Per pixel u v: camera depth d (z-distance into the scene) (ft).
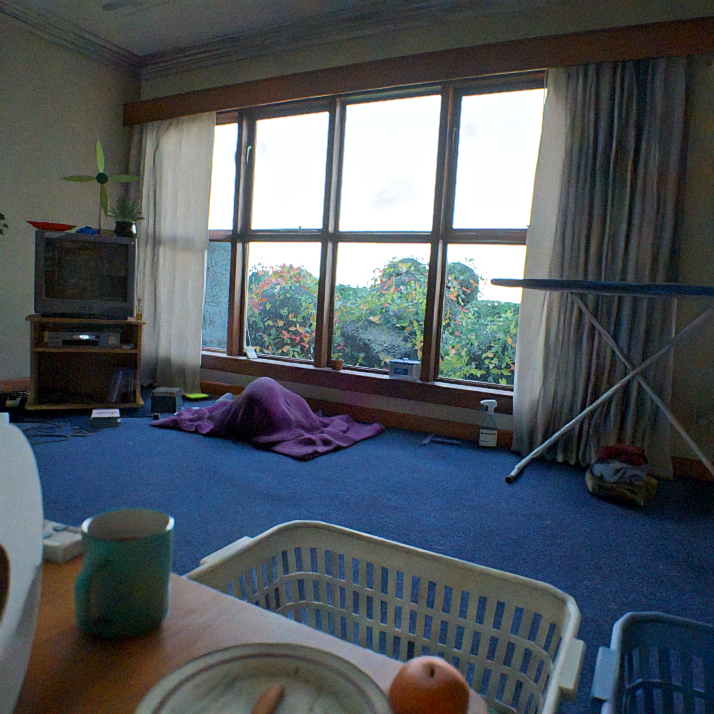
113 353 11.305
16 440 1.263
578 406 8.869
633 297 8.515
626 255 8.807
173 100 12.598
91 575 1.438
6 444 1.201
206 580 3.089
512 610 3.194
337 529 3.764
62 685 1.355
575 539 5.953
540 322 9.190
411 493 7.143
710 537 6.160
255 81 11.454
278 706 1.306
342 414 11.455
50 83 11.690
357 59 10.901
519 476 8.150
